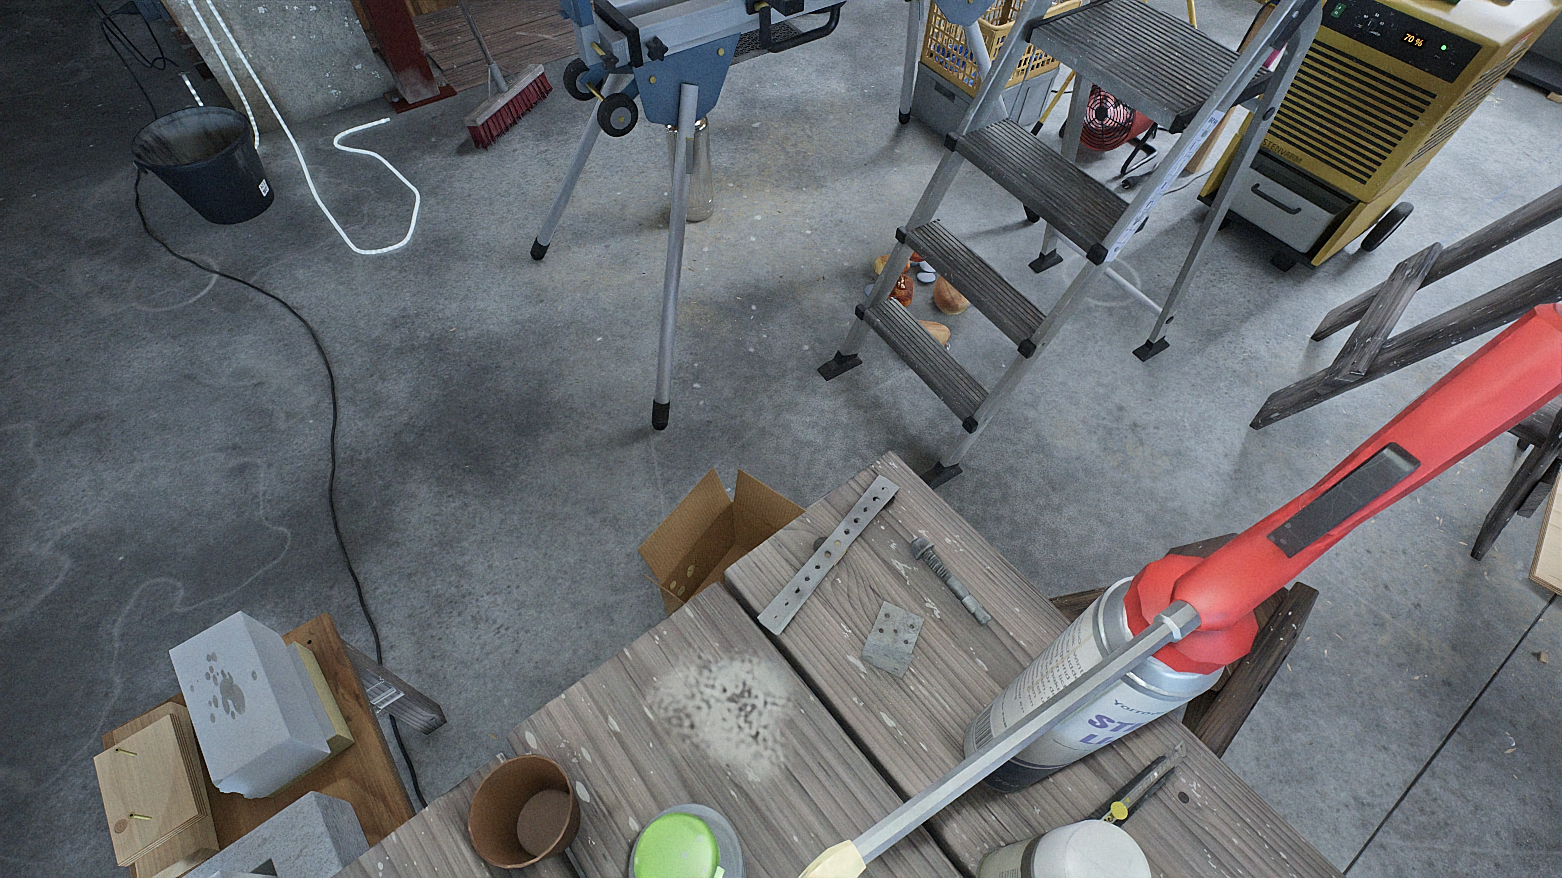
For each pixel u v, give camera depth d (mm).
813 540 710
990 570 697
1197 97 1272
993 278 1622
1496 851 1371
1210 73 1318
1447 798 1421
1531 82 2913
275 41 2391
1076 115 1754
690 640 651
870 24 3093
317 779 958
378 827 928
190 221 2281
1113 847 399
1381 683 1546
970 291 1597
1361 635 1606
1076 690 278
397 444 1828
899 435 1882
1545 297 1336
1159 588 332
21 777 1380
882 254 2273
